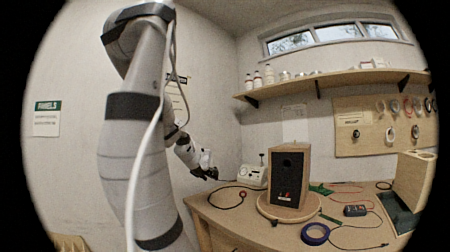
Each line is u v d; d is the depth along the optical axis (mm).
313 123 765
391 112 288
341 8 360
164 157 120
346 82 513
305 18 671
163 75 101
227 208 542
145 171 89
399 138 231
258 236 330
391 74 188
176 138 358
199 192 802
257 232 354
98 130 359
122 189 71
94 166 323
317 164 734
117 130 72
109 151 68
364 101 462
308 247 213
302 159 402
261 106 1067
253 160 1120
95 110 343
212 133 935
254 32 1074
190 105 797
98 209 279
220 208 545
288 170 438
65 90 170
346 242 147
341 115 601
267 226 382
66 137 198
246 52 1161
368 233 109
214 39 988
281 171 458
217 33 1023
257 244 296
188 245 127
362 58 413
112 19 52
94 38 235
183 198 647
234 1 724
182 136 385
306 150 393
